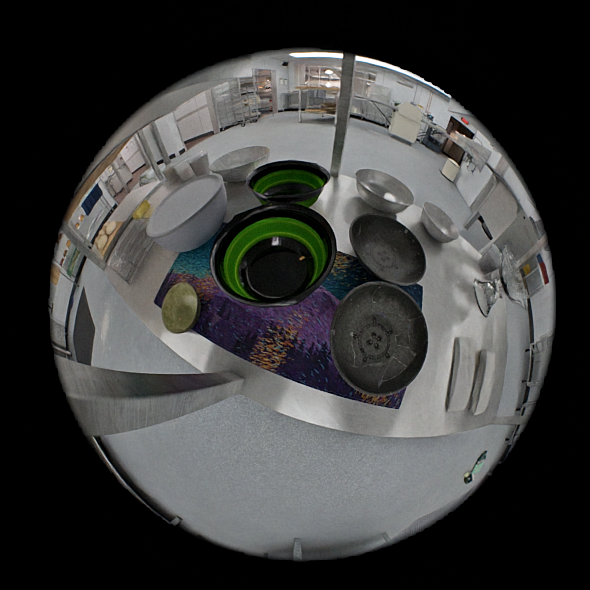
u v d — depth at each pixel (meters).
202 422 0.451
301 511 0.298
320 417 0.297
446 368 0.319
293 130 1.418
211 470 0.367
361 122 2.249
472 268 0.434
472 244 0.790
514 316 0.587
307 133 1.343
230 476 0.368
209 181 0.341
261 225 0.371
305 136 1.276
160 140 0.333
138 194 0.696
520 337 0.507
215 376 0.236
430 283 0.399
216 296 0.378
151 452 0.327
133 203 0.644
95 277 0.684
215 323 0.357
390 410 0.296
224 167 0.531
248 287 0.371
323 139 1.239
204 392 0.167
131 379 0.072
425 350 0.272
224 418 0.467
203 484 0.319
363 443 0.439
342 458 0.420
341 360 0.294
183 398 0.123
